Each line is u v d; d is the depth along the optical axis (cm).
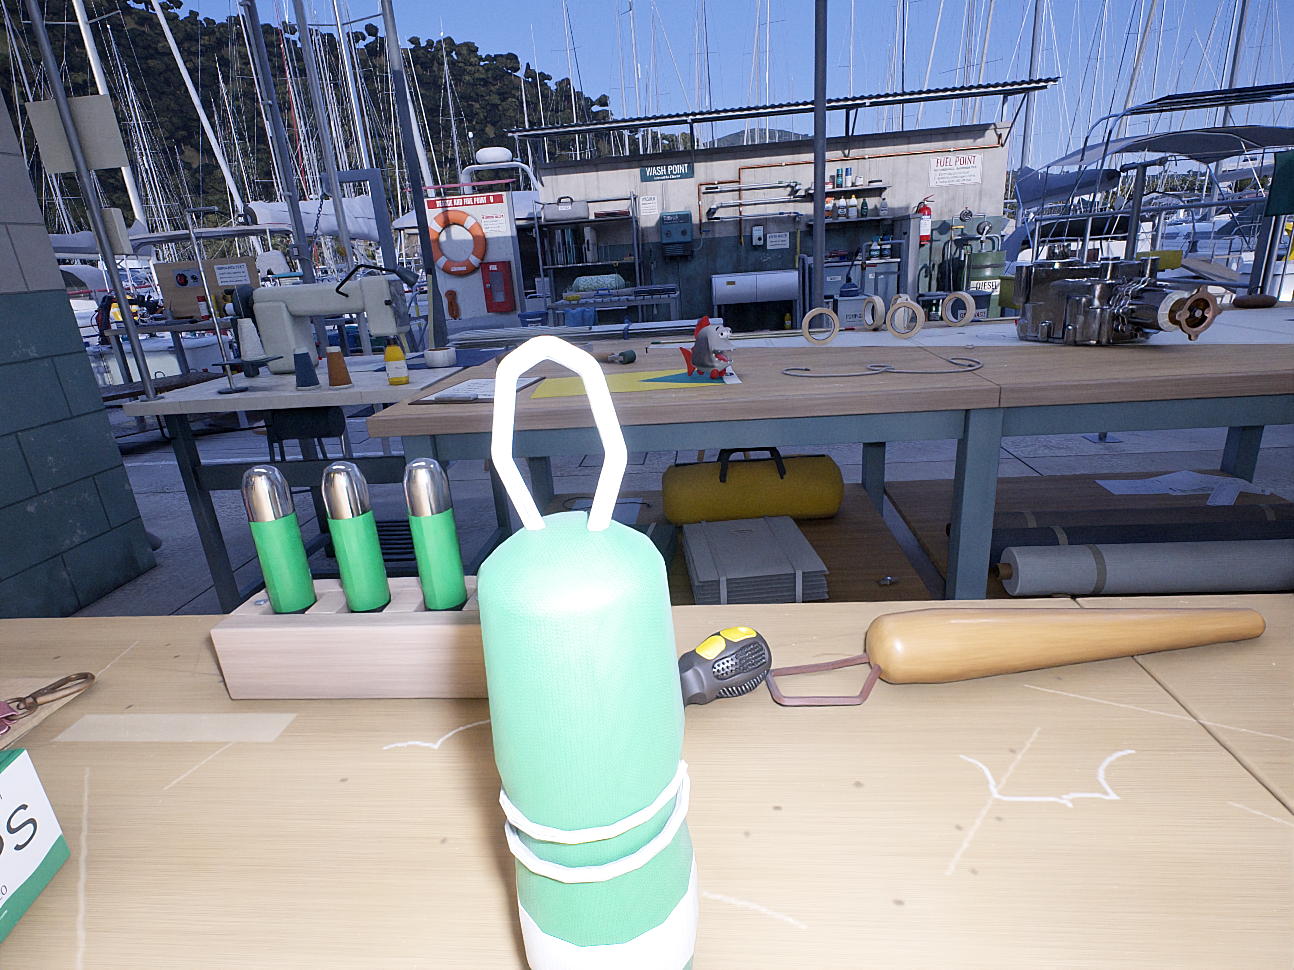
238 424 575.0
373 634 40.4
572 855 19.3
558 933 20.2
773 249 805.2
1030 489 246.7
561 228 818.3
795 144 765.7
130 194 1618.1
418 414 154.7
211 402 196.6
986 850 28.8
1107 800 30.8
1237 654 40.2
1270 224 452.5
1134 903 26.1
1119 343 174.9
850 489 259.8
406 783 35.0
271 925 27.8
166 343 671.7
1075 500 234.1
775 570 179.0
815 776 33.4
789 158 772.6
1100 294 172.8
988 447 150.0
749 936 25.9
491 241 825.4
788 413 145.5
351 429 525.2
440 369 220.7
